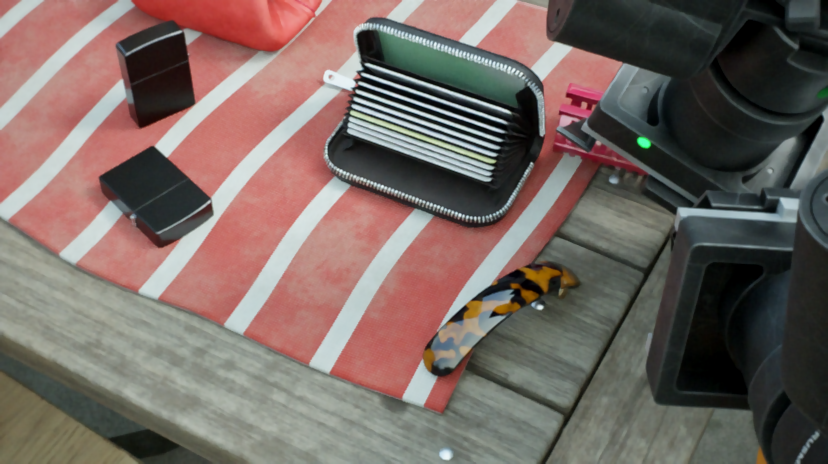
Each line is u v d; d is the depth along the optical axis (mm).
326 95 757
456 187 706
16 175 711
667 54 497
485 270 670
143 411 620
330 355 633
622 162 698
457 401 620
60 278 667
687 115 560
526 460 599
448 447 602
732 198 465
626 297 663
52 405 953
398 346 638
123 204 685
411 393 618
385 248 680
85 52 780
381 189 695
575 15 488
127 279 662
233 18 757
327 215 695
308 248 680
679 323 455
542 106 681
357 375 625
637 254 682
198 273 667
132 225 689
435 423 612
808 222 342
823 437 382
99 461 922
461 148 685
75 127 736
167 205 682
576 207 703
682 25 487
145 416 623
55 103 749
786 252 440
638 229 693
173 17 784
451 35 793
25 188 705
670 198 595
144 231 681
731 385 479
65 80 763
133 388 623
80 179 711
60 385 1415
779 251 439
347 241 683
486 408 617
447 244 682
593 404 620
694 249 438
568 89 714
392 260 675
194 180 711
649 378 481
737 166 570
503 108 691
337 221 692
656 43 493
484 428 610
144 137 733
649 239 689
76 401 1403
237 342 641
